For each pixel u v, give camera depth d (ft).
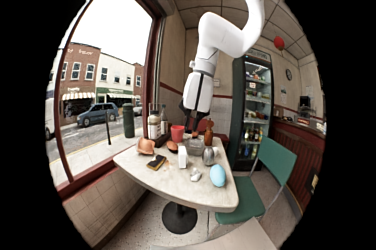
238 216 0.881
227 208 0.532
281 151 0.860
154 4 1.550
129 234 1.028
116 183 1.445
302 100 2.182
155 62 2.718
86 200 0.467
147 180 0.824
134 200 1.965
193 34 5.515
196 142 1.777
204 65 0.697
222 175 0.746
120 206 1.372
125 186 1.722
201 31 0.459
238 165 3.984
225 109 5.773
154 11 1.987
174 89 4.807
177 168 1.098
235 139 4.360
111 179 1.320
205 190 0.755
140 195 2.289
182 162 1.065
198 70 0.767
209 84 0.804
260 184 2.739
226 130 5.949
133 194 1.974
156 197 2.700
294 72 2.591
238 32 0.388
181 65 5.572
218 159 1.314
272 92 2.847
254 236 0.270
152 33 2.407
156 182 0.822
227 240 0.386
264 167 3.823
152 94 2.927
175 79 4.804
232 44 0.457
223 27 0.384
